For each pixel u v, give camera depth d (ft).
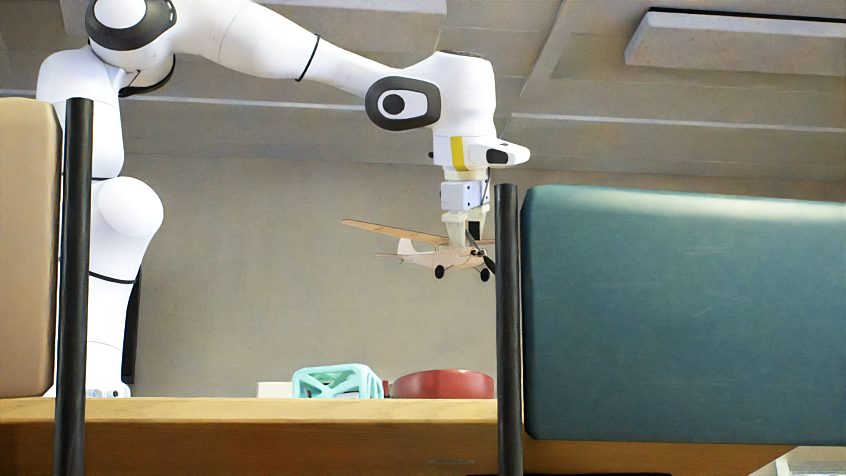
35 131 2.758
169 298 16.283
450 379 4.745
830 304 3.376
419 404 4.369
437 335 16.624
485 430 4.460
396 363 16.341
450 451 4.735
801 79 15.999
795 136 17.324
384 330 16.539
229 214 17.006
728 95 16.318
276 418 4.273
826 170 18.510
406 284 16.915
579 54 15.245
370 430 4.403
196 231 16.806
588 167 18.137
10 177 2.728
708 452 4.902
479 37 14.811
